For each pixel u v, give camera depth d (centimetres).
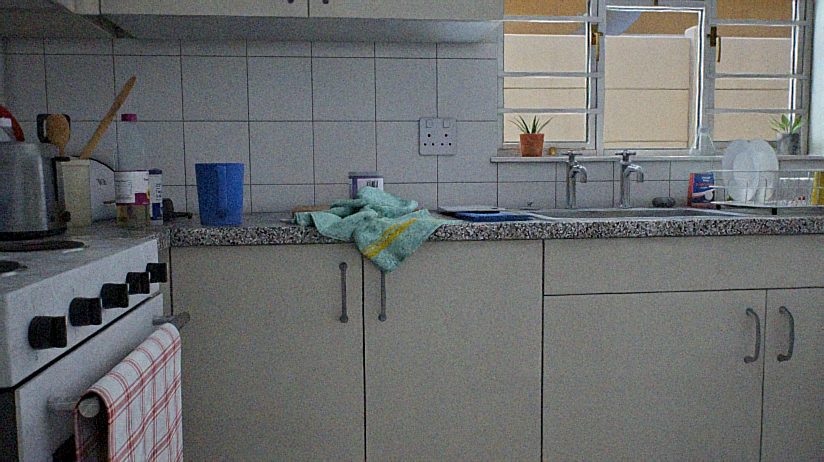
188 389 162.1
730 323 176.6
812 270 177.9
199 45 210.2
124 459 83.7
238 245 160.6
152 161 211.6
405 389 168.2
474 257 167.3
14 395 72.7
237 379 163.2
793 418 181.1
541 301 170.2
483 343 169.5
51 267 90.4
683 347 175.7
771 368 179.1
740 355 177.7
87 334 92.7
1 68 201.9
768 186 205.8
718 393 177.9
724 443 179.4
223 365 162.6
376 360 166.7
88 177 164.4
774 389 179.7
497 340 169.8
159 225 166.5
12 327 71.4
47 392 78.2
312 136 216.6
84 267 92.1
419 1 184.9
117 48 207.6
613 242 171.0
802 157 235.0
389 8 184.1
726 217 176.8
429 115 220.2
